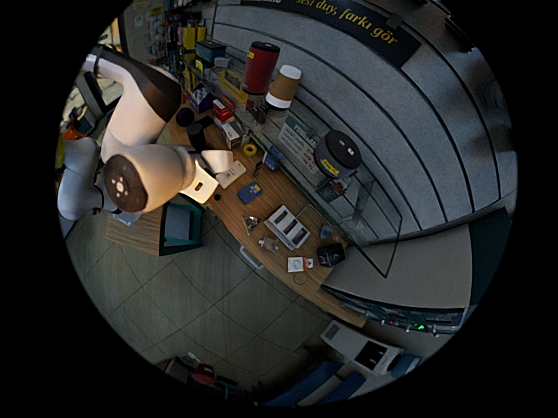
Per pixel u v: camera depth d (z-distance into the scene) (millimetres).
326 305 528
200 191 227
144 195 85
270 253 476
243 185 563
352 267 482
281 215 552
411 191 269
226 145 616
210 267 957
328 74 268
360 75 220
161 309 484
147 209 94
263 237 497
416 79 138
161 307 498
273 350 629
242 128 255
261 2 182
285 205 591
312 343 761
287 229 534
